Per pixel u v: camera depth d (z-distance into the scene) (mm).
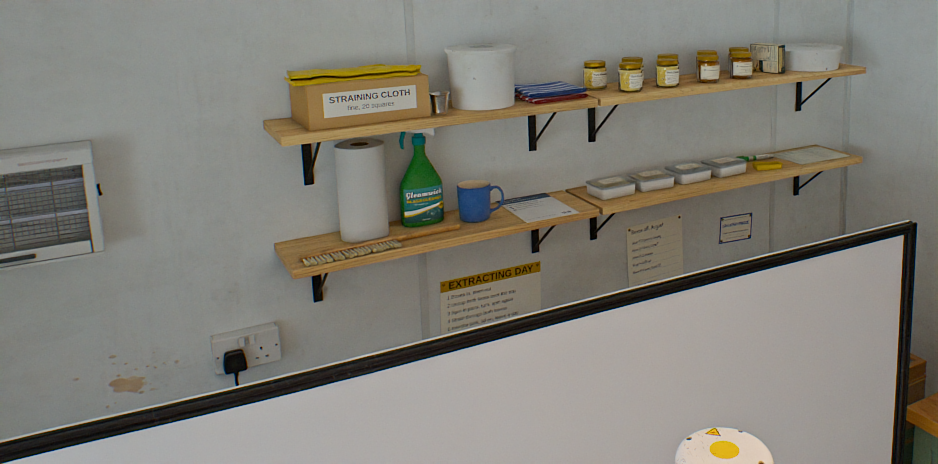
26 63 1698
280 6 1948
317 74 1884
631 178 2431
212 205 1935
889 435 1953
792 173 2615
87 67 1760
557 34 2341
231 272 1979
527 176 2359
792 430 1782
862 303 1834
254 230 1993
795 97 2867
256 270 2009
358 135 1875
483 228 2101
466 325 2324
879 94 2876
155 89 1836
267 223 2006
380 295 2183
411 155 2169
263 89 1956
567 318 1426
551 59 2343
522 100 2182
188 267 1927
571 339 1461
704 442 877
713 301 1615
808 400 1793
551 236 2431
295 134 1811
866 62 2908
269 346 2010
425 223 2123
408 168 2106
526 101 2160
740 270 1617
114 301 1853
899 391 1933
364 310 2167
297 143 1808
